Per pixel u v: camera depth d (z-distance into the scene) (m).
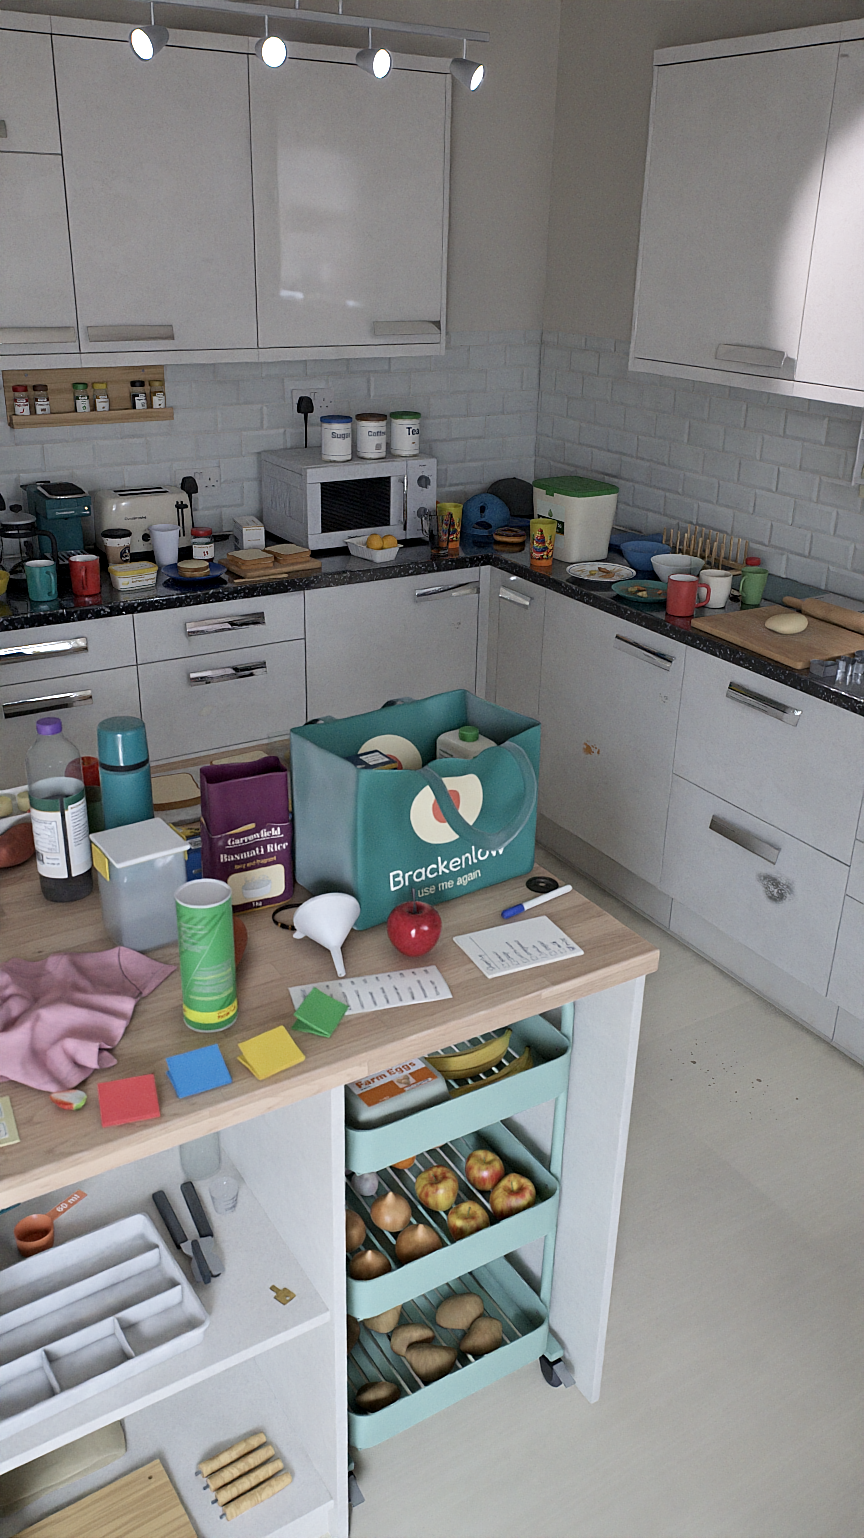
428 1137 1.686
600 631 3.376
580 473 4.214
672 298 3.252
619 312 3.900
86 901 1.770
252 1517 1.768
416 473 3.750
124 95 2.994
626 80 3.675
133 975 1.595
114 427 3.578
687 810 3.213
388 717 1.872
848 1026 2.950
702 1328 2.215
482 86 3.811
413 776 1.666
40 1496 1.784
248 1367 2.000
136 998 1.552
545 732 3.700
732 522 3.656
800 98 2.787
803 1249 2.394
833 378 2.862
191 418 3.690
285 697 3.551
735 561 3.594
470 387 4.166
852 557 3.307
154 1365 1.553
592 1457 1.977
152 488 3.602
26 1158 1.284
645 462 3.928
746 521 3.603
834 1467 1.971
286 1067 1.430
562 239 4.065
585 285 4.013
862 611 3.183
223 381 3.704
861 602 3.304
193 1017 1.485
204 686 3.399
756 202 2.952
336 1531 1.815
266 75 3.153
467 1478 1.938
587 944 1.696
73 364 3.156
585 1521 1.877
